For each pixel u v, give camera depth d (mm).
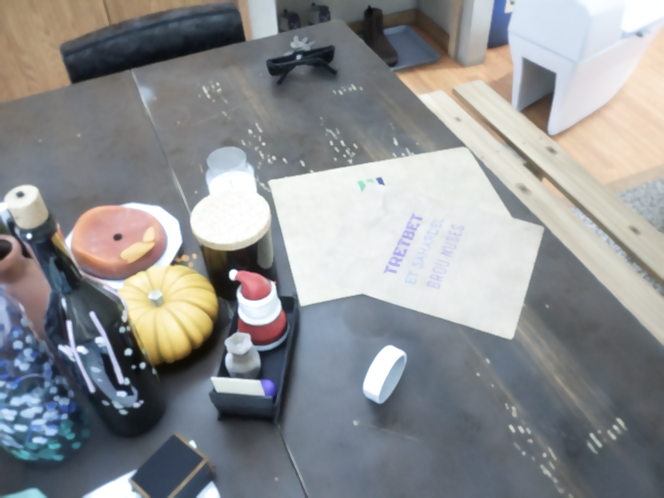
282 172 975
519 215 890
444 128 1042
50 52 2121
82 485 634
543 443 650
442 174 957
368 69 1180
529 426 664
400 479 629
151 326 694
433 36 3074
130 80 1184
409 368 720
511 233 862
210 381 716
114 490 629
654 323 1104
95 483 635
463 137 1502
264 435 667
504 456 642
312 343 749
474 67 2899
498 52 2988
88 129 1075
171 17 1259
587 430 658
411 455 646
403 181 948
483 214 890
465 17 2770
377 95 1117
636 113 2607
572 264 822
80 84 1181
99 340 548
